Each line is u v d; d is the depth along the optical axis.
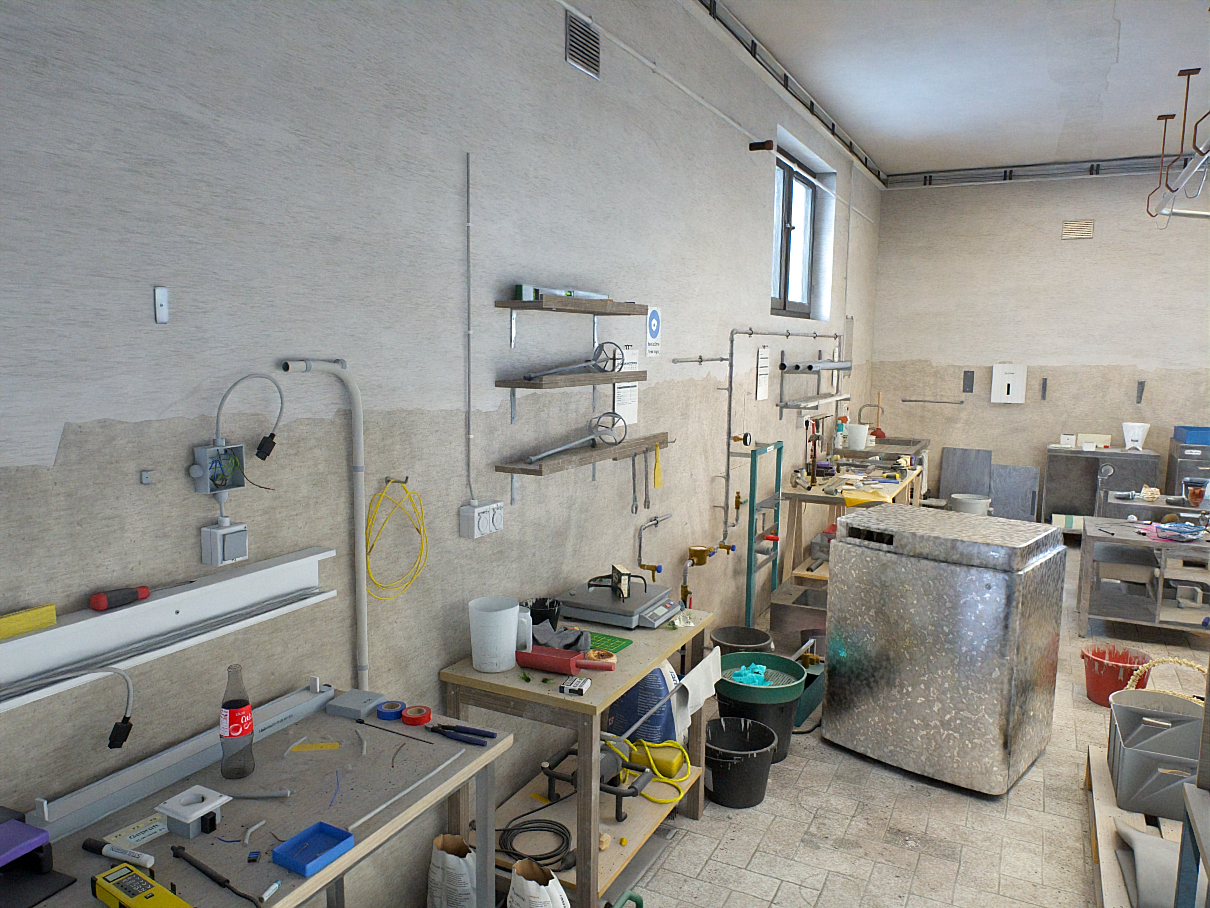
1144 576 4.990
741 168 4.578
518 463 2.750
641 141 3.476
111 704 1.618
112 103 1.541
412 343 2.313
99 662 1.587
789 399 5.755
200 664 1.786
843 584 3.569
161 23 1.614
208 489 1.726
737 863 2.864
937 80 5.197
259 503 1.893
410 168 2.257
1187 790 1.694
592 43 3.042
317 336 2.011
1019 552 3.166
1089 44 4.536
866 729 3.537
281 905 1.297
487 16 2.507
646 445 3.582
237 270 1.802
